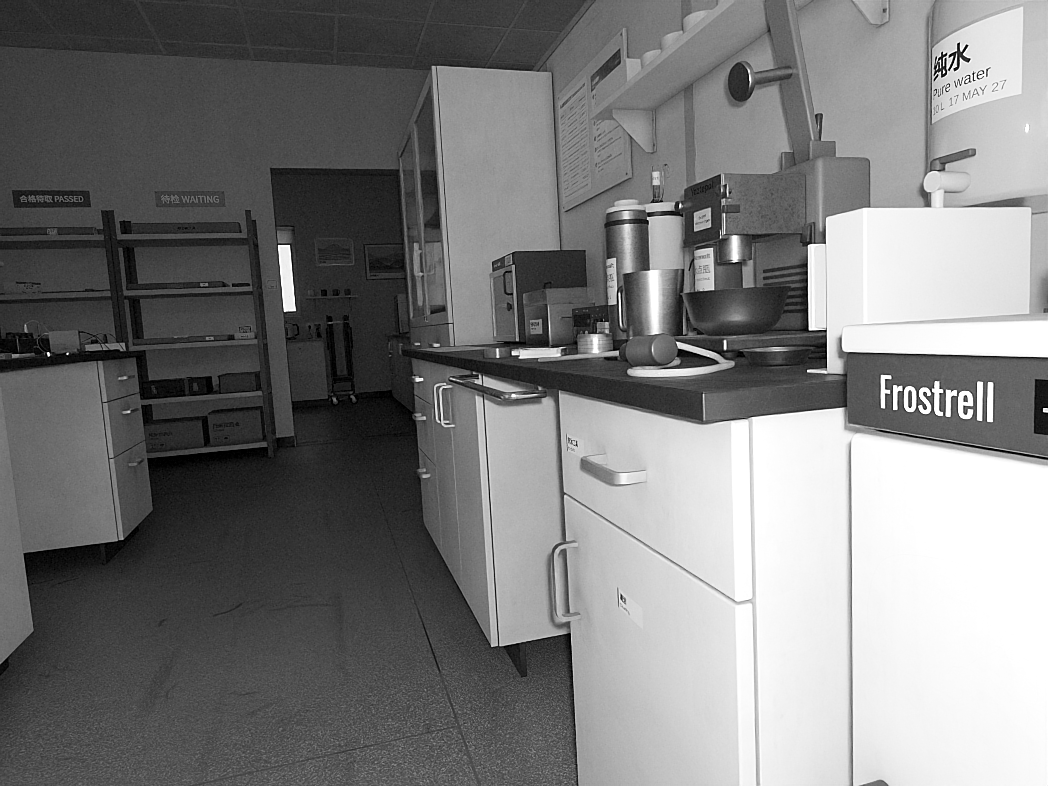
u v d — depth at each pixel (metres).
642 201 2.107
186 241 4.814
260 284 5.238
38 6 4.148
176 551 2.825
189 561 2.685
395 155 5.469
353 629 1.979
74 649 1.949
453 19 4.627
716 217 1.035
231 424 4.927
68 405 2.620
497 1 4.407
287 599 2.236
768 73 1.075
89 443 2.651
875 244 0.596
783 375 0.660
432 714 1.517
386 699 1.590
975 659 0.415
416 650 1.827
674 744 0.730
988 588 0.403
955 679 0.430
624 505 0.805
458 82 2.659
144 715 1.579
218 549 2.821
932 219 0.612
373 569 2.477
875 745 0.501
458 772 1.313
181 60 4.971
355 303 9.084
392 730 1.464
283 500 3.619
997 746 0.406
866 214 0.591
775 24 1.092
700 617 0.654
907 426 0.450
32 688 1.735
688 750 0.701
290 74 5.193
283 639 1.939
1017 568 0.384
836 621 0.624
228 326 5.211
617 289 1.465
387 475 4.113
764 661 0.604
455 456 1.887
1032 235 0.972
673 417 0.673
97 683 1.743
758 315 1.034
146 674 1.776
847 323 0.620
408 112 5.471
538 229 2.803
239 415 4.939
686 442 0.652
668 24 1.875
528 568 1.636
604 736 0.935
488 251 2.749
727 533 0.597
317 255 8.887
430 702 1.567
